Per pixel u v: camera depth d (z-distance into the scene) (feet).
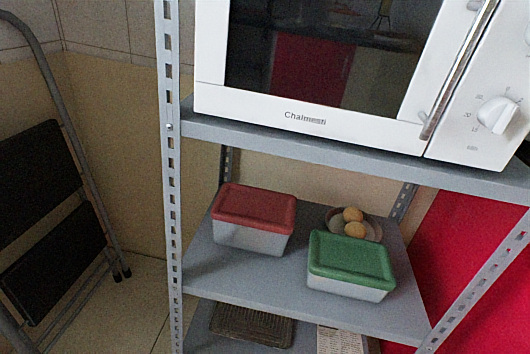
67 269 2.966
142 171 3.627
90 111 3.307
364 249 2.473
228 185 2.752
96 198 3.351
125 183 3.766
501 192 1.464
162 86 1.437
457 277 2.542
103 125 3.375
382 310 2.293
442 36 1.185
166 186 1.749
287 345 3.190
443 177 1.469
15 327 2.602
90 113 3.320
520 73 1.213
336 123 1.432
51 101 2.965
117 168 3.662
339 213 3.206
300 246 2.732
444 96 1.161
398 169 1.483
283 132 1.576
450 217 2.819
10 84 2.532
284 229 2.377
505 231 2.134
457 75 1.118
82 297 3.737
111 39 2.849
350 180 3.257
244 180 3.467
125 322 3.557
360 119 1.404
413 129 1.390
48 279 2.762
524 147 2.282
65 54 3.014
